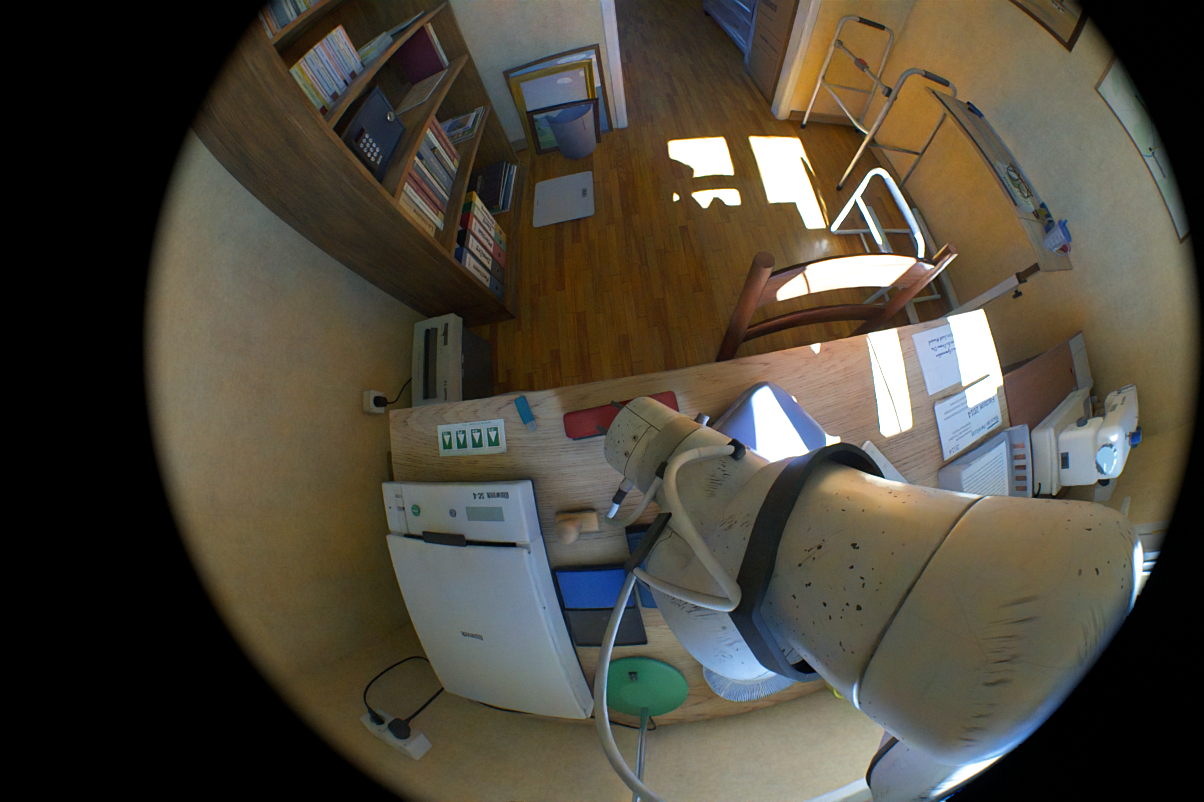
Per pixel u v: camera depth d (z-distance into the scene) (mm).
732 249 1372
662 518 212
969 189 996
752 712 299
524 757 165
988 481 387
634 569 180
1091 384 442
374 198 486
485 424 429
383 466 718
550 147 1483
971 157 909
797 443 320
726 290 1318
